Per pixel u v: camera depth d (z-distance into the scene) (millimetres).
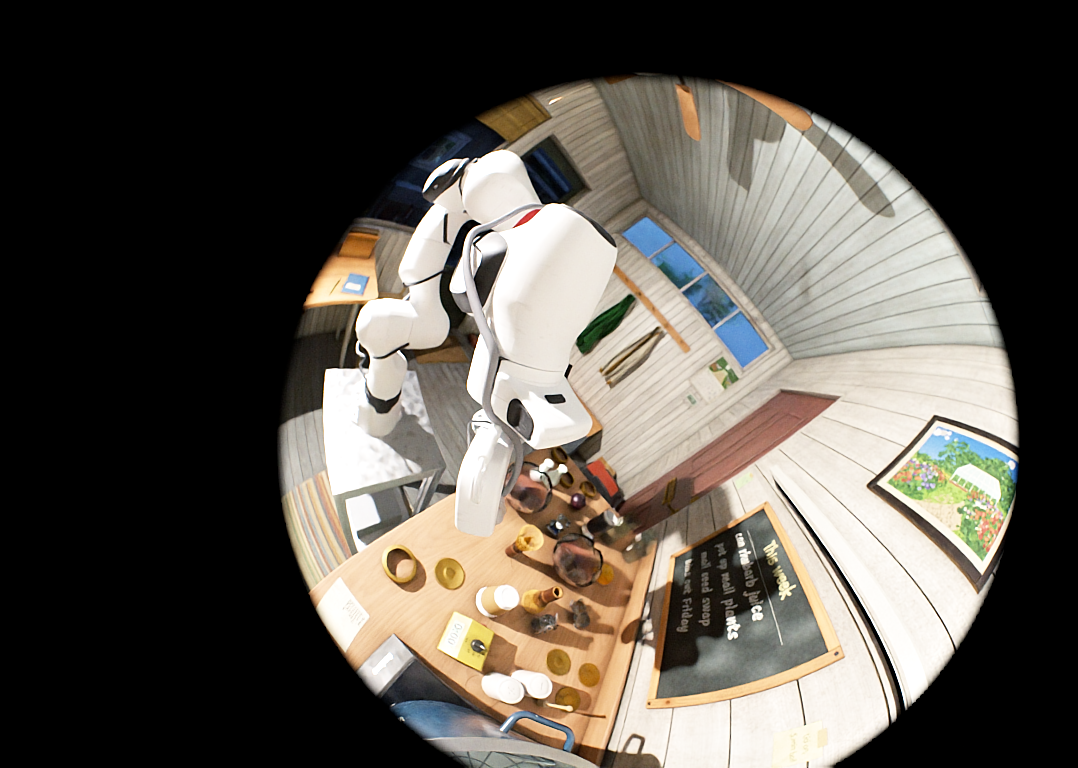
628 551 885
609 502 1787
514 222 222
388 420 418
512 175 157
